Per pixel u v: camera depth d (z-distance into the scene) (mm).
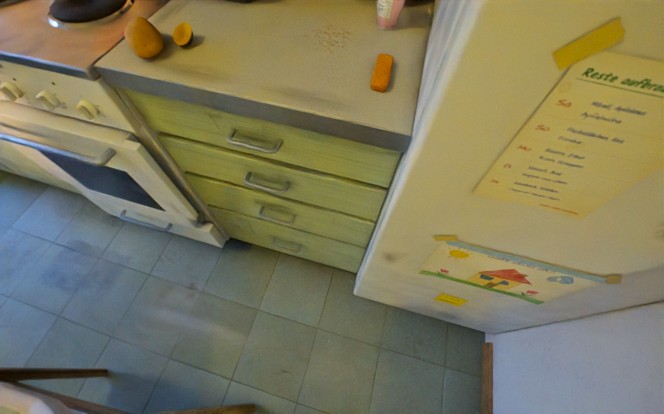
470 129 308
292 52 502
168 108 542
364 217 694
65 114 607
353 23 560
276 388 985
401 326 1106
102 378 975
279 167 610
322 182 614
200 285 1157
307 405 963
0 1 556
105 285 1140
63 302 1098
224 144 594
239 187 754
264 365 1020
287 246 1043
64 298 1106
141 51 453
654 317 518
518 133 296
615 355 573
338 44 520
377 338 1081
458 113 296
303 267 1213
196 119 547
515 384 853
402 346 1069
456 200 421
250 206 828
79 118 605
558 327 746
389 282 838
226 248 1243
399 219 513
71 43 496
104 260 1192
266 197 749
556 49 222
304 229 862
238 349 1043
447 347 1073
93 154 687
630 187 313
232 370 1007
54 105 564
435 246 563
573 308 638
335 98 443
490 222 444
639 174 293
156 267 1187
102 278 1153
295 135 508
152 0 582
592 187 325
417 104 441
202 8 570
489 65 247
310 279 1188
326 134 456
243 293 1148
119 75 471
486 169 352
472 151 334
